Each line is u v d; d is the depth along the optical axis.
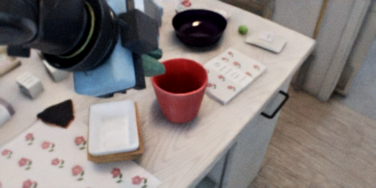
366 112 1.694
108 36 0.218
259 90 0.652
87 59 0.213
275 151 1.502
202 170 0.508
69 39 0.199
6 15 0.143
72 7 0.194
